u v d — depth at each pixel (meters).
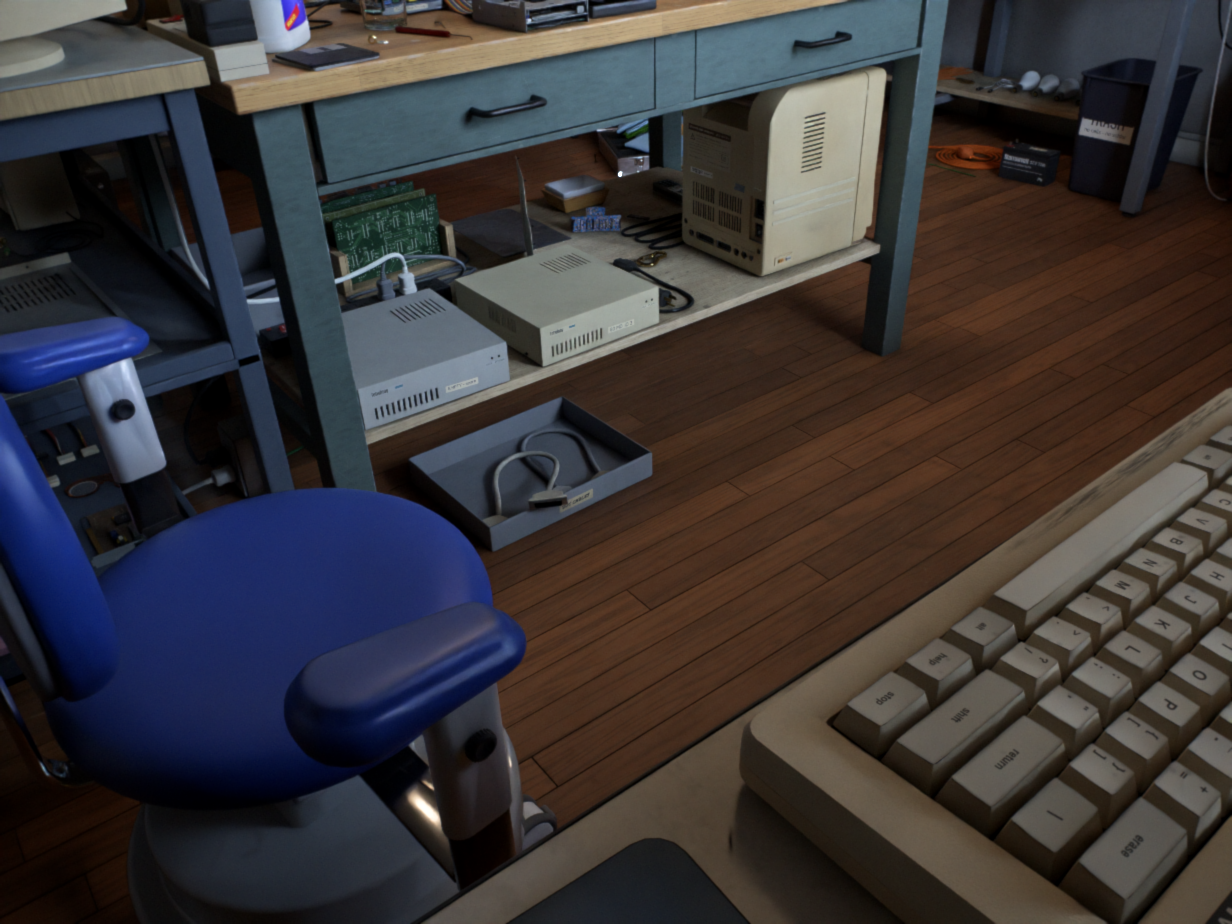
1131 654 0.325
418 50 1.234
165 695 0.804
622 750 1.285
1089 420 1.912
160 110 1.058
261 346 1.703
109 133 1.038
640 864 0.300
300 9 1.269
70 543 0.601
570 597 1.534
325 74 1.160
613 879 0.296
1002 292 2.406
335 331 1.341
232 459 1.747
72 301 1.374
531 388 2.084
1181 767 0.283
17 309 1.357
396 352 1.548
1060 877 0.277
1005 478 1.761
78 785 0.825
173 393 2.114
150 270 1.464
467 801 0.679
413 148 1.297
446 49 1.238
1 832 1.210
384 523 0.988
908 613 0.357
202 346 1.250
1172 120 2.839
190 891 0.905
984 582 0.369
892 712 0.308
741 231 1.911
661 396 2.040
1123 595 0.348
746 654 1.421
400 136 1.280
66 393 1.116
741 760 0.321
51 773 0.807
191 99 1.066
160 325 1.305
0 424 0.576
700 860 0.306
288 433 1.964
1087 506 0.405
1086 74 2.804
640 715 1.333
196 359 1.189
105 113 1.028
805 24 1.615
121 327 1.010
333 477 1.438
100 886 1.145
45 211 1.616
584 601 1.526
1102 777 0.285
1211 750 0.289
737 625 1.471
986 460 1.810
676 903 0.289
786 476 1.788
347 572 0.931
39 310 1.352
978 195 2.979
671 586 1.548
